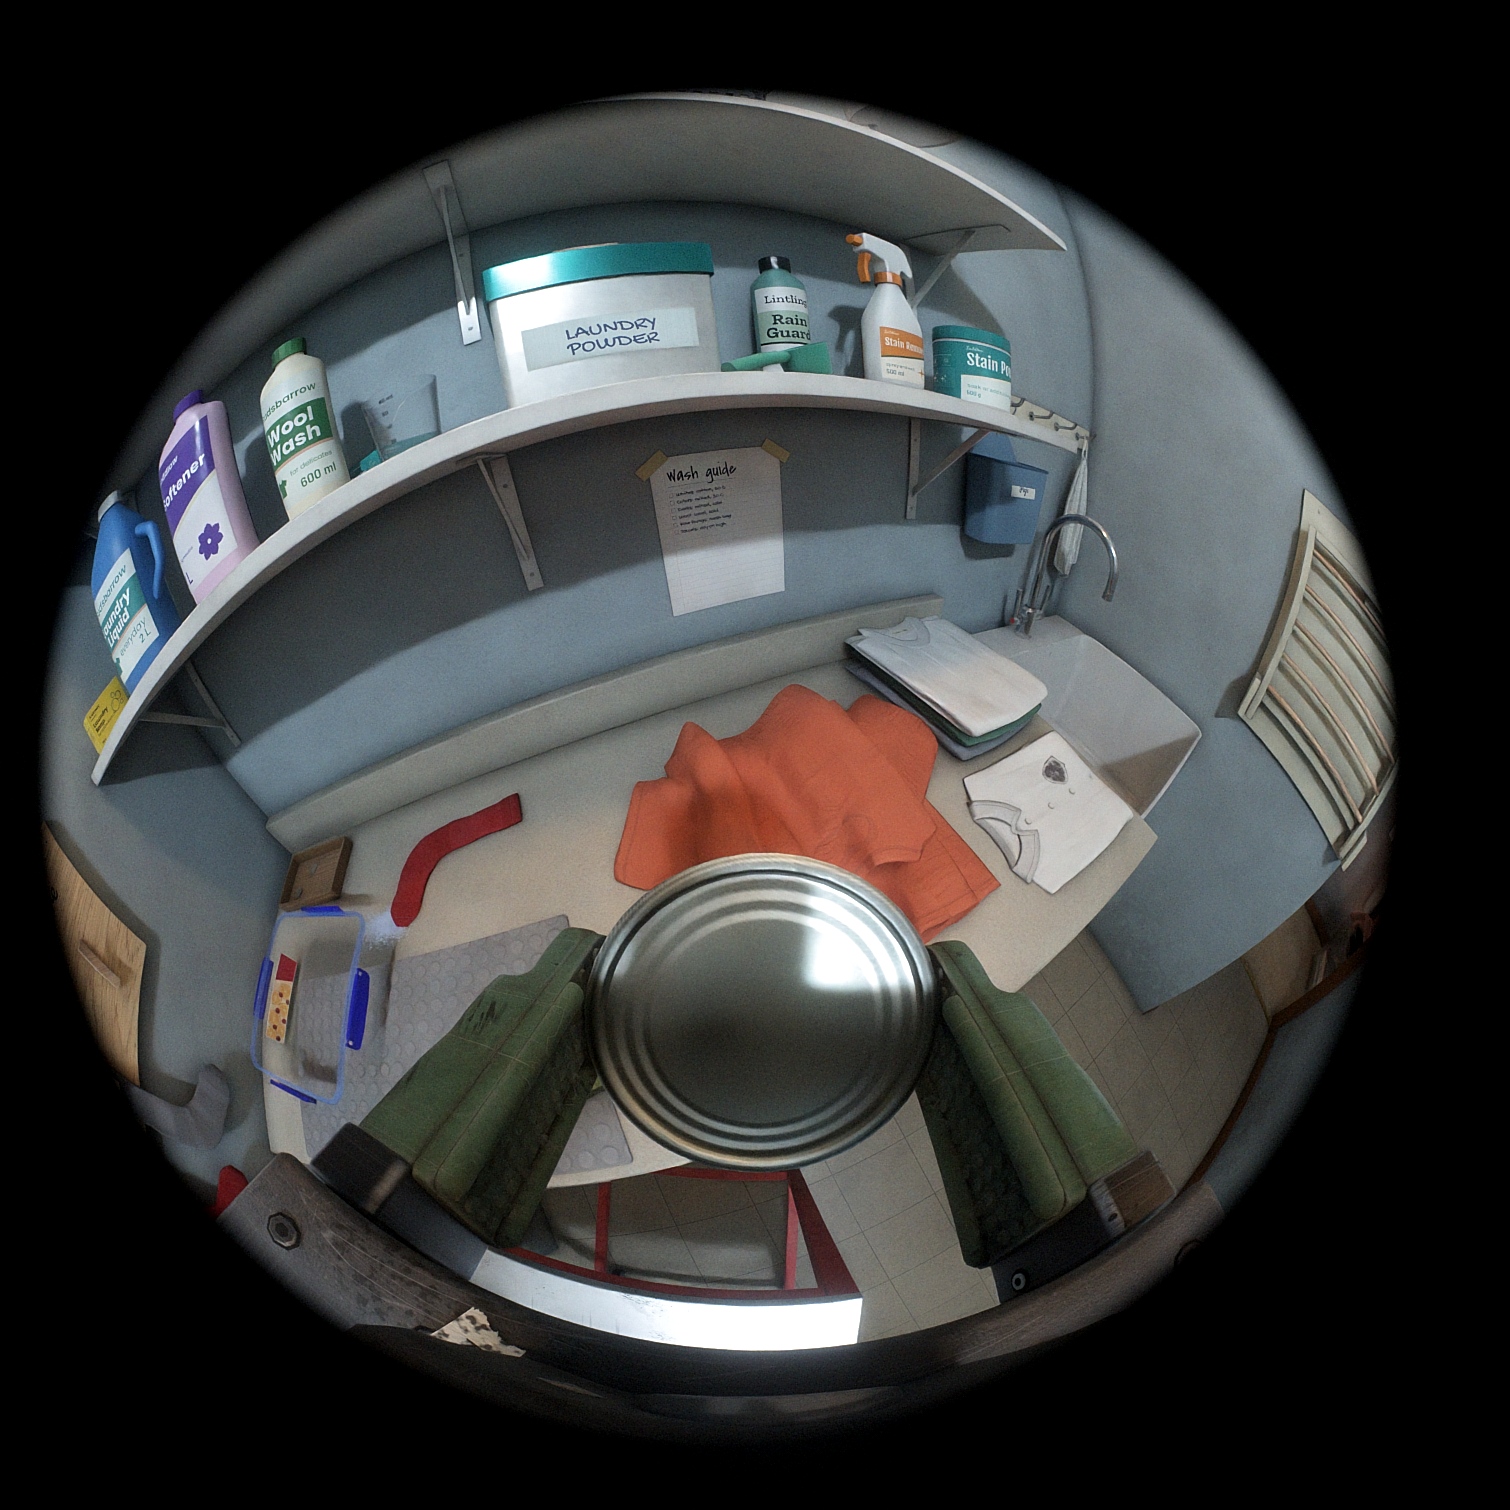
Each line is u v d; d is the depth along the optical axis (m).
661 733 0.656
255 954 0.352
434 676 0.522
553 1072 0.058
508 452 0.369
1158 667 0.663
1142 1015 0.776
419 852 0.524
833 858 0.460
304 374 0.102
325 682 0.437
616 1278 0.162
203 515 0.108
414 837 0.552
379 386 0.227
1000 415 0.265
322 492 0.192
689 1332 0.103
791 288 0.245
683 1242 0.622
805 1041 0.069
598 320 0.183
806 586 0.656
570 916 0.451
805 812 0.503
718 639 0.671
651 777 0.592
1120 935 0.925
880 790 0.461
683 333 0.212
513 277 0.125
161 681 0.143
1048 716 1.042
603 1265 0.462
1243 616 0.347
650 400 0.207
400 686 0.505
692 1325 0.110
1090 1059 0.762
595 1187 0.749
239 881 0.372
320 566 0.337
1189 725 0.590
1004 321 0.327
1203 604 0.459
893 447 0.514
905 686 0.586
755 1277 0.518
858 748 0.495
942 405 0.252
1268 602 0.255
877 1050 0.067
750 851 0.405
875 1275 0.462
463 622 0.492
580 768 0.620
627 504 0.474
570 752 0.648
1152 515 0.500
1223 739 0.497
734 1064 0.069
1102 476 0.583
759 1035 0.071
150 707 0.193
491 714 0.596
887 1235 0.564
